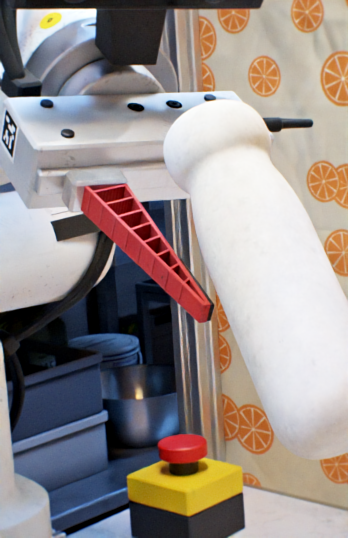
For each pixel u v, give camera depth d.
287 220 0.498
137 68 0.624
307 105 1.070
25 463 2.707
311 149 1.075
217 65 1.127
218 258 0.500
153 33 0.606
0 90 0.653
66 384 2.775
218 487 1.064
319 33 1.050
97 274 0.894
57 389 2.758
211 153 0.516
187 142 0.519
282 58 1.079
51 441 2.753
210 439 1.183
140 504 1.077
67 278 0.891
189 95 0.633
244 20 1.098
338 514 1.111
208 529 1.059
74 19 0.633
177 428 2.991
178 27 1.112
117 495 2.742
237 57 1.110
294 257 0.489
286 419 0.470
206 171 0.516
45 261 0.874
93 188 0.566
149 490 1.066
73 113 0.595
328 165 1.067
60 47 0.620
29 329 0.911
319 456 0.480
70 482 2.801
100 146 0.577
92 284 0.896
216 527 1.066
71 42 0.619
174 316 1.173
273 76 1.088
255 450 1.176
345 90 1.043
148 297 3.569
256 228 0.494
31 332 0.912
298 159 1.086
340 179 1.061
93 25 0.629
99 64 0.621
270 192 0.503
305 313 0.477
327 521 1.098
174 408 2.947
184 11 1.126
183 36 1.118
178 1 0.599
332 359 0.469
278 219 0.496
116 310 3.579
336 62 1.044
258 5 0.619
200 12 1.129
